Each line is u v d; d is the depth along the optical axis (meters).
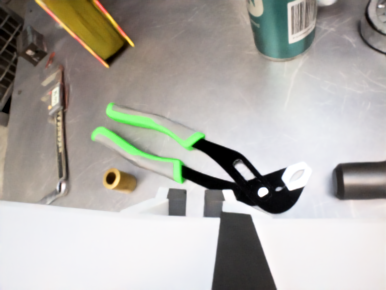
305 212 0.173
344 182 0.147
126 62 0.331
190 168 0.217
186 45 0.295
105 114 0.307
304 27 0.190
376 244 0.055
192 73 0.272
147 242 0.056
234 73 0.249
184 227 0.063
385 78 0.184
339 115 0.189
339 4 0.228
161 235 0.059
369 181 0.140
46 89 0.404
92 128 0.307
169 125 0.239
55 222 0.061
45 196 0.291
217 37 0.279
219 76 0.255
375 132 0.172
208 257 0.051
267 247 0.054
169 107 0.266
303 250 0.053
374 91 0.184
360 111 0.183
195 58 0.279
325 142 0.186
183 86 0.270
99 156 0.282
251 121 0.220
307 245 0.055
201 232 0.061
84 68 0.374
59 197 0.286
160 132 0.258
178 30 0.313
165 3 0.353
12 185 0.341
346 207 0.163
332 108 0.194
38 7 0.620
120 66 0.334
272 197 0.181
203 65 0.270
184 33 0.305
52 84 0.401
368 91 0.186
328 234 0.059
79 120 0.326
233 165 0.202
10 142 0.392
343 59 0.205
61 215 0.065
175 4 0.341
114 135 0.263
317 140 0.189
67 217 0.064
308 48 0.219
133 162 0.241
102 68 0.351
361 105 0.184
